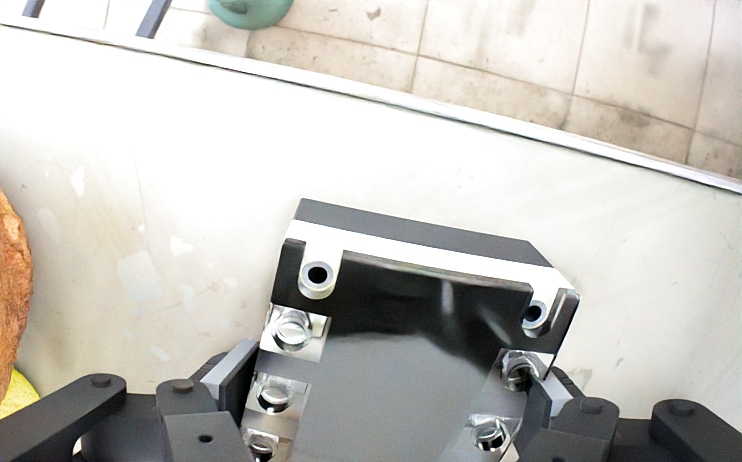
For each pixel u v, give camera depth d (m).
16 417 0.071
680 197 0.098
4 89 0.154
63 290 0.156
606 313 0.106
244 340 0.128
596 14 0.862
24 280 0.124
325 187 0.127
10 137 0.155
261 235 0.134
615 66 0.859
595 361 0.108
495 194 0.115
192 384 0.091
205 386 0.093
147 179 0.142
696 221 0.096
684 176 0.096
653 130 0.840
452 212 0.118
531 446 0.050
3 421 0.068
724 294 0.093
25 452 0.060
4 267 0.118
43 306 0.160
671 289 0.099
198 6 1.116
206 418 0.070
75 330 0.157
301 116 0.127
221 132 0.134
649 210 0.101
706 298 0.095
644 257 0.102
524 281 0.084
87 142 0.146
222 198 0.136
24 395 0.156
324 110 0.125
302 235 0.099
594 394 0.108
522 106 0.934
